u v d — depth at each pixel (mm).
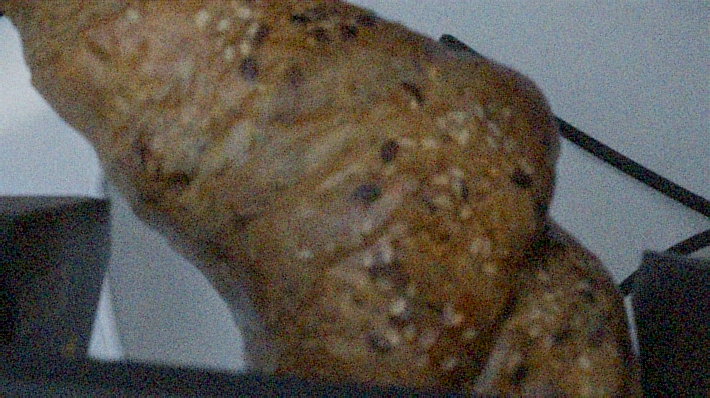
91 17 249
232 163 242
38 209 190
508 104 247
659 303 244
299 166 238
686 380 223
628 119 473
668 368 234
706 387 212
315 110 240
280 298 241
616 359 247
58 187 471
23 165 471
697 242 451
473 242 237
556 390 242
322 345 240
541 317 243
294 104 240
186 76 246
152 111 248
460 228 237
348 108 239
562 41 472
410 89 241
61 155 472
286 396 150
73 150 472
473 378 241
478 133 240
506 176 240
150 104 248
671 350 233
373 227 234
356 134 237
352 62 243
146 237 430
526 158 244
